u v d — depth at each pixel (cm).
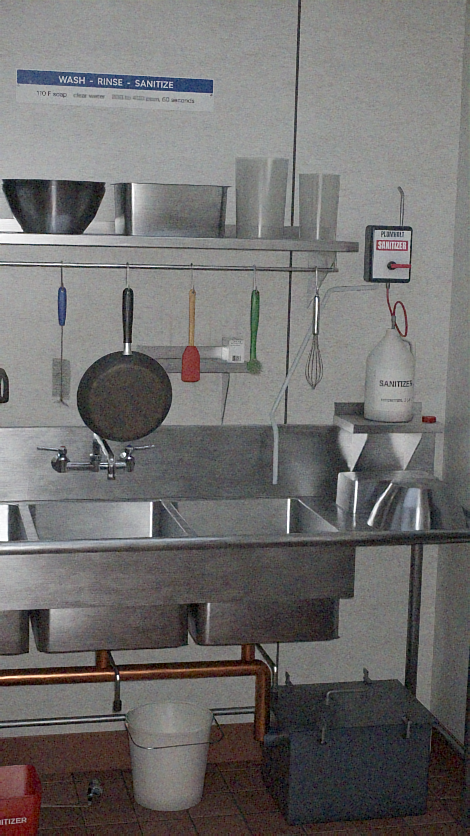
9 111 388.6
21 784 382.3
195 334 411.0
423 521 373.6
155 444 409.7
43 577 347.3
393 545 436.4
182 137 401.1
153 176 400.8
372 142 414.7
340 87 409.8
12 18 384.9
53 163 393.6
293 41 404.4
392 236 412.8
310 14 404.4
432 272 425.5
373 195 417.3
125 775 420.9
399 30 411.4
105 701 421.9
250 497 418.1
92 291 401.8
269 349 417.1
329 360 422.0
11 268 395.3
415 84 415.1
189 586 356.7
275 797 402.6
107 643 359.0
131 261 403.1
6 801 360.7
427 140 418.6
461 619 421.0
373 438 425.6
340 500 407.7
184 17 396.0
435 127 418.6
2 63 386.1
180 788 395.0
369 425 406.0
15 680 378.4
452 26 415.0
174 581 355.5
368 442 425.4
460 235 420.2
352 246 385.0
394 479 389.6
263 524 417.3
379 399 410.0
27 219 370.7
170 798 395.0
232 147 405.0
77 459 404.9
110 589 351.9
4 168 390.6
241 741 433.6
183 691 427.4
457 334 423.0
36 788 374.6
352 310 421.3
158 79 396.8
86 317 402.5
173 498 413.4
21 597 346.7
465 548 417.5
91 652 418.5
